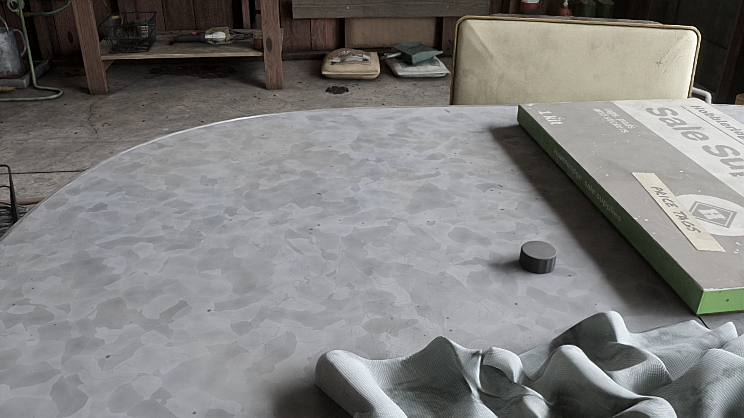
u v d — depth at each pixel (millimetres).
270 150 803
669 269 540
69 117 3051
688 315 514
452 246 605
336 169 754
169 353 470
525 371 453
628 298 534
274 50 3337
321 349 476
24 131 2890
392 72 3734
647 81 1018
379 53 3980
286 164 766
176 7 3813
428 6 3850
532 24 1025
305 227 634
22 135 2848
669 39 999
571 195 700
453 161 777
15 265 570
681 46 999
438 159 782
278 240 612
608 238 620
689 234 568
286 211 663
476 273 566
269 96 3336
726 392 391
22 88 3445
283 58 3936
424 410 418
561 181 731
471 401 404
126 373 451
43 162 2591
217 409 422
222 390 438
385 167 760
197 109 3155
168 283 548
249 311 515
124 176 734
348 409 409
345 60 3594
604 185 655
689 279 512
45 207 667
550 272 568
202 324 500
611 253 596
